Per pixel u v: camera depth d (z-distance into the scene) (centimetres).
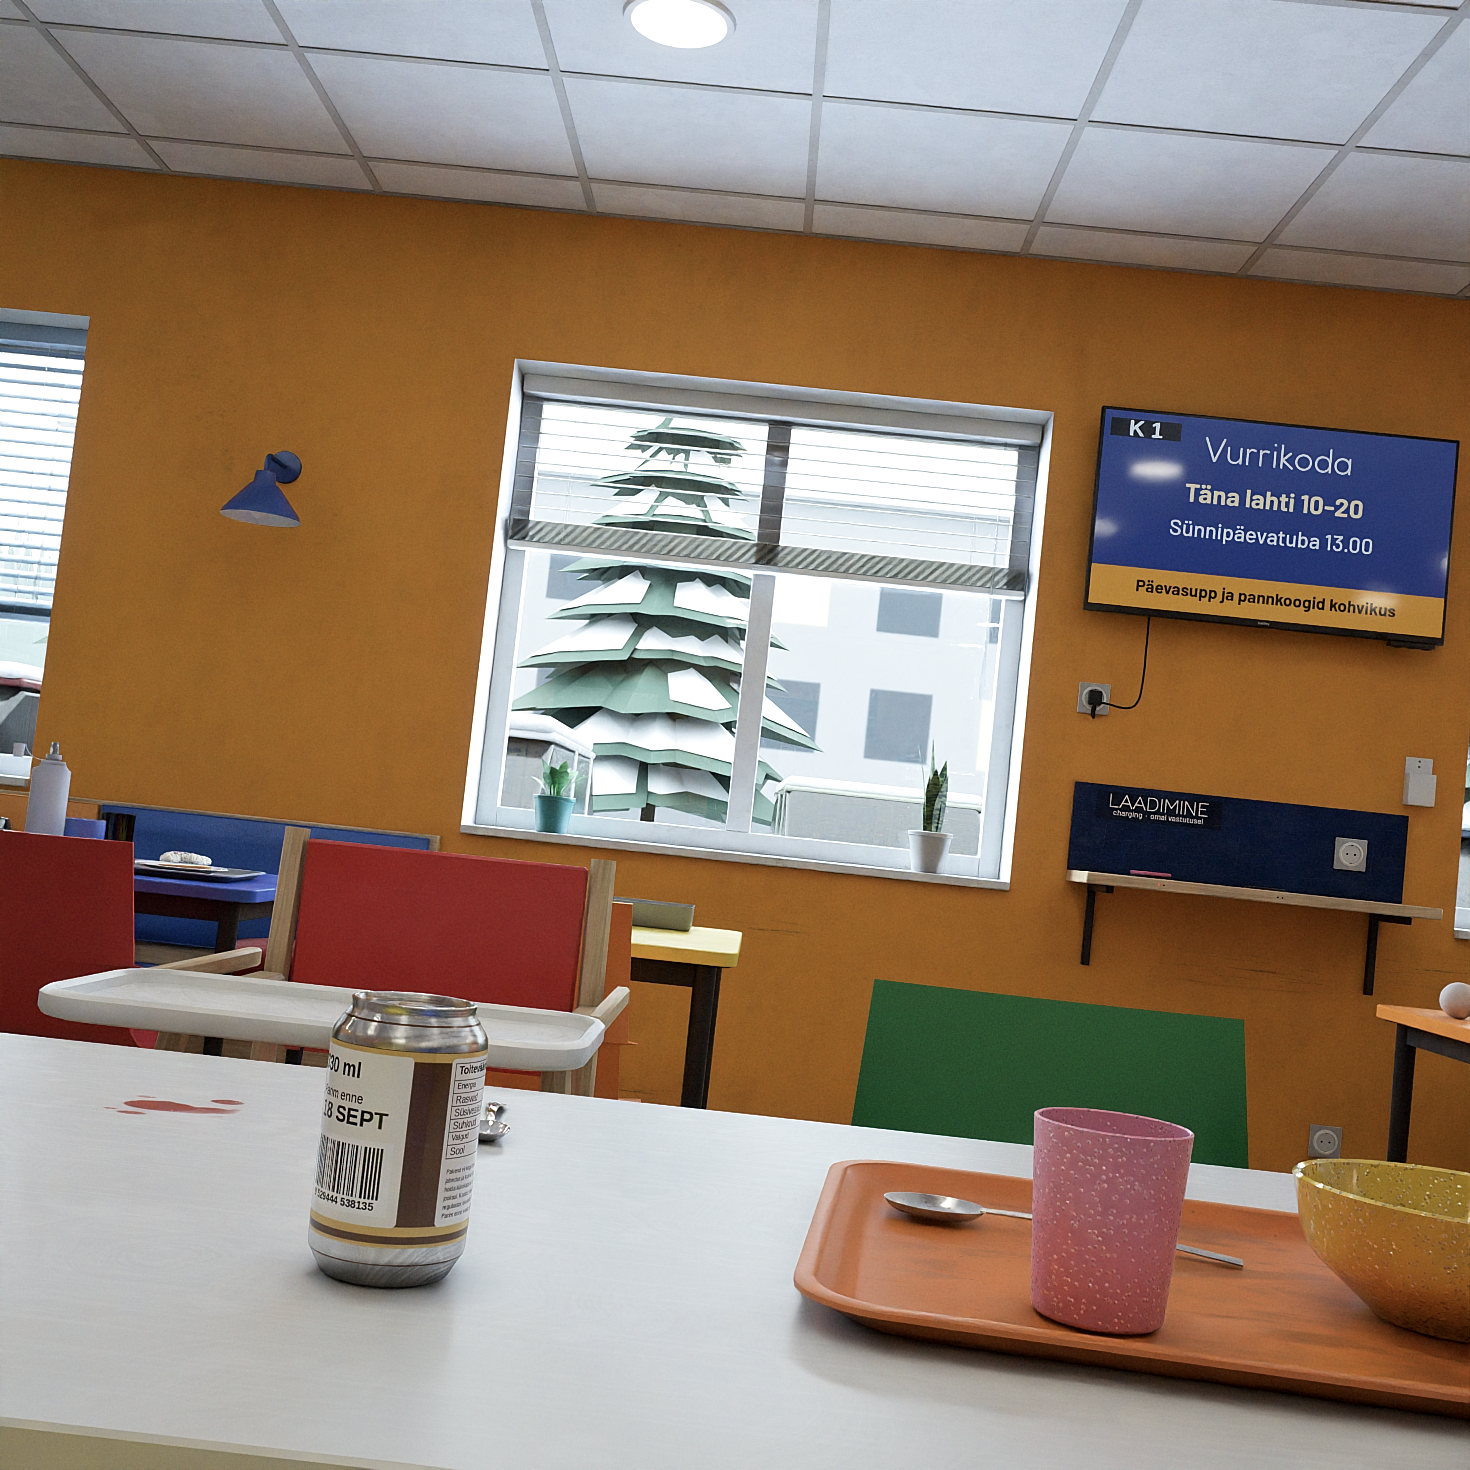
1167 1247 70.5
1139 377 450.5
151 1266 66.4
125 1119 94.2
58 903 285.4
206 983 148.7
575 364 453.5
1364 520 439.1
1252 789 442.9
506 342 454.2
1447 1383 68.2
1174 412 442.2
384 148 425.8
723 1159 101.0
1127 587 439.1
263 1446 49.4
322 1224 66.9
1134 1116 75.8
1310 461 440.4
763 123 387.3
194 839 439.4
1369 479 439.8
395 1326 62.1
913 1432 56.5
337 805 446.9
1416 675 444.0
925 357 451.9
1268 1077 438.0
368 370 454.3
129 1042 291.0
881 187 417.2
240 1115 98.8
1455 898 440.1
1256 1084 437.9
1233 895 413.2
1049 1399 61.6
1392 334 450.0
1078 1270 70.0
